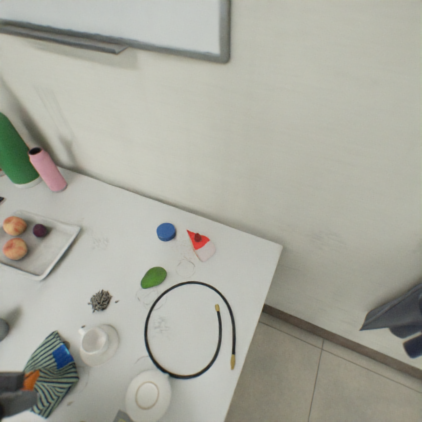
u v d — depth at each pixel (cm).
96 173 118.0
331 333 135.4
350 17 44.3
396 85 48.4
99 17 61.8
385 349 124.4
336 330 131.5
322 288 108.8
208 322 79.1
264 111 62.9
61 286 87.1
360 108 53.7
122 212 105.4
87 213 105.5
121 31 62.1
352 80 50.8
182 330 77.9
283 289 123.5
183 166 89.7
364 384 131.0
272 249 93.5
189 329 78.0
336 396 128.3
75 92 85.6
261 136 68.3
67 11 64.2
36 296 85.3
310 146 64.5
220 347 74.9
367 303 103.1
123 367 72.4
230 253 93.0
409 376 132.6
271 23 49.5
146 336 76.2
